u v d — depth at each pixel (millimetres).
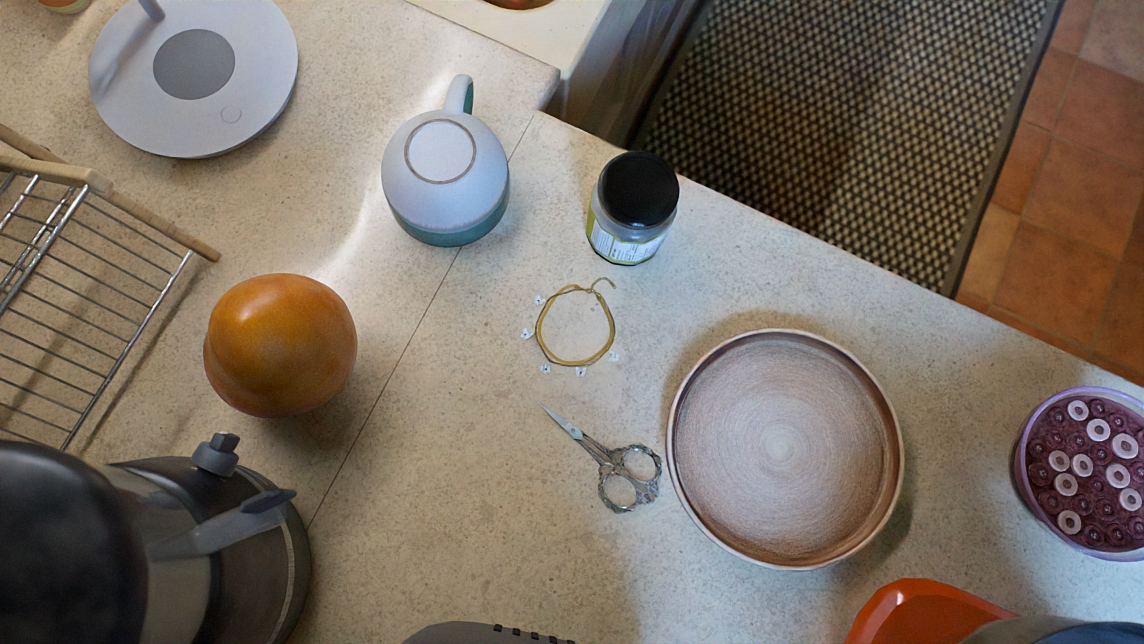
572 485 658
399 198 650
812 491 657
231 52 727
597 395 677
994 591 649
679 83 1768
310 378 564
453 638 521
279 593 546
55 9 737
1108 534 603
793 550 644
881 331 702
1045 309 1673
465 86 672
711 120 1748
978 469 674
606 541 647
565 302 697
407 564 637
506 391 675
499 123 738
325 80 742
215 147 702
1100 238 1719
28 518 357
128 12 735
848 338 699
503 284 699
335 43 753
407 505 648
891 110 1772
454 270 700
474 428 666
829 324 701
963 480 671
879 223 1702
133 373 667
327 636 621
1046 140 1775
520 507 651
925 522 661
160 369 668
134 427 655
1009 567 655
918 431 680
